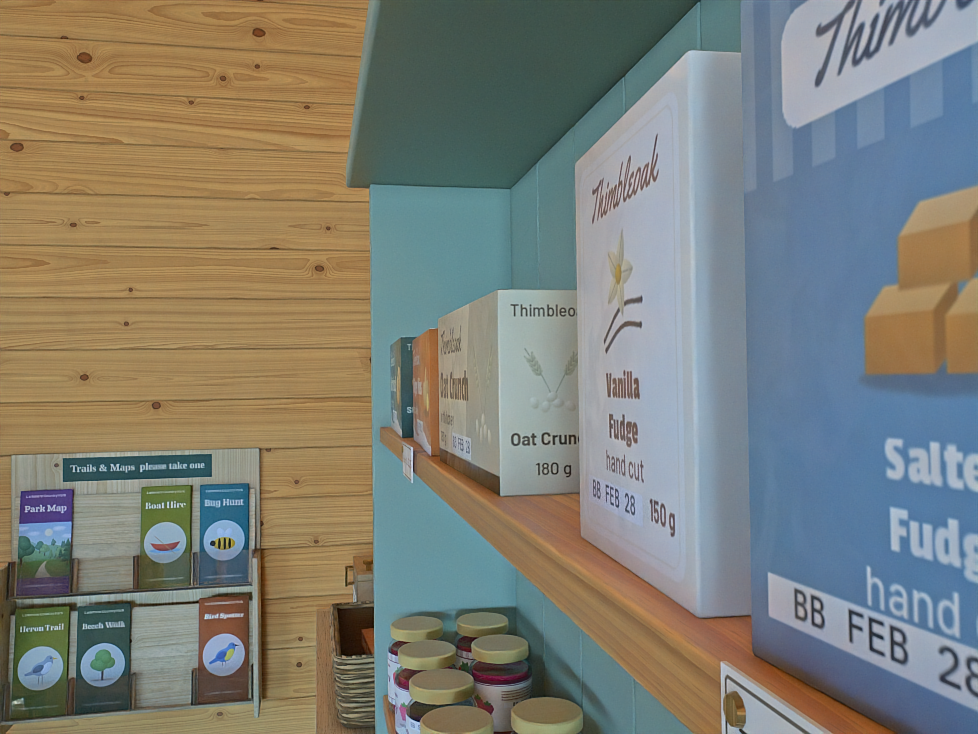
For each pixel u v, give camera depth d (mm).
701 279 207
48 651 1705
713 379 207
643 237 240
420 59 677
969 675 123
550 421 431
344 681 1186
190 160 1845
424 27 616
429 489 1110
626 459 258
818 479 156
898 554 137
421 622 1050
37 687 1691
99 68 1811
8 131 1774
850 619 148
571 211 866
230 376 1853
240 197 1864
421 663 915
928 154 130
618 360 264
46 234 1785
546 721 742
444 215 1120
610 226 272
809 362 158
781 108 166
